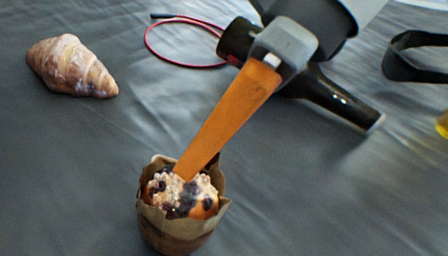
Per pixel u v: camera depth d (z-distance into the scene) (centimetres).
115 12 68.7
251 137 48.8
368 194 43.4
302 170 45.4
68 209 39.9
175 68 58.1
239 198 42.1
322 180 44.5
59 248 36.8
